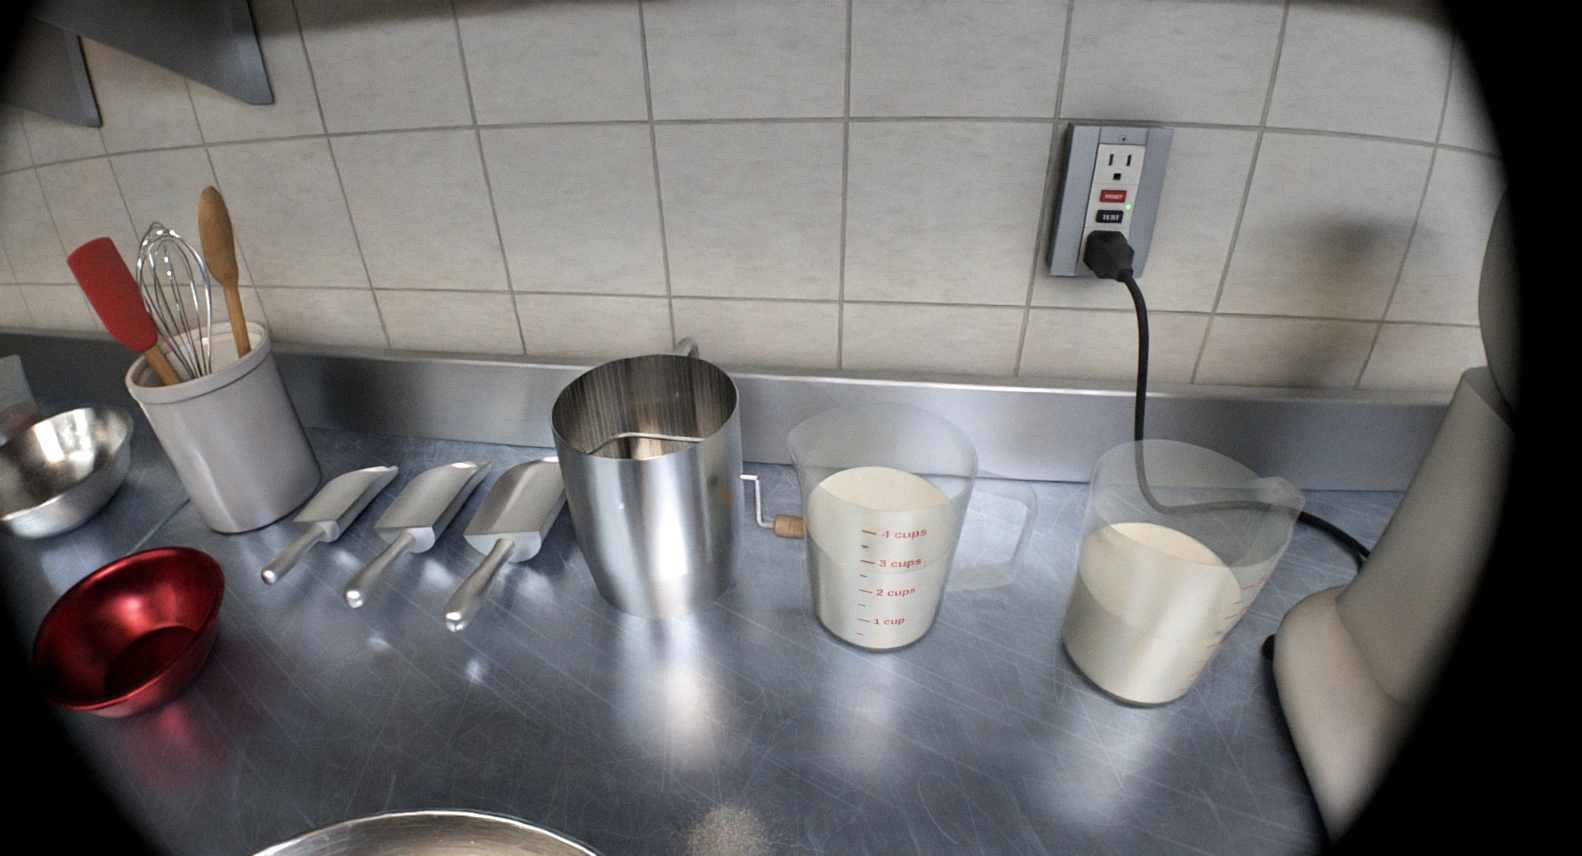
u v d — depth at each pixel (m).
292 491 0.606
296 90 0.563
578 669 0.460
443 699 0.440
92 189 0.655
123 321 0.531
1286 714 0.373
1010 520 0.566
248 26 0.535
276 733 0.413
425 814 0.281
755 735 0.413
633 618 0.498
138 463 0.680
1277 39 0.425
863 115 0.501
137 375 0.542
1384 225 0.467
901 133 0.503
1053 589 0.499
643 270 0.594
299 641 0.481
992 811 0.361
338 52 0.541
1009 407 0.574
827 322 0.589
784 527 0.498
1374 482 0.548
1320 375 0.534
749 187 0.542
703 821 0.367
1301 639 0.401
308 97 0.565
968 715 0.416
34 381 0.805
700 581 0.483
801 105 0.505
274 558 0.520
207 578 0.483
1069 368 0.572
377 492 0.613
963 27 0.461
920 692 0.433
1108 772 0.373
